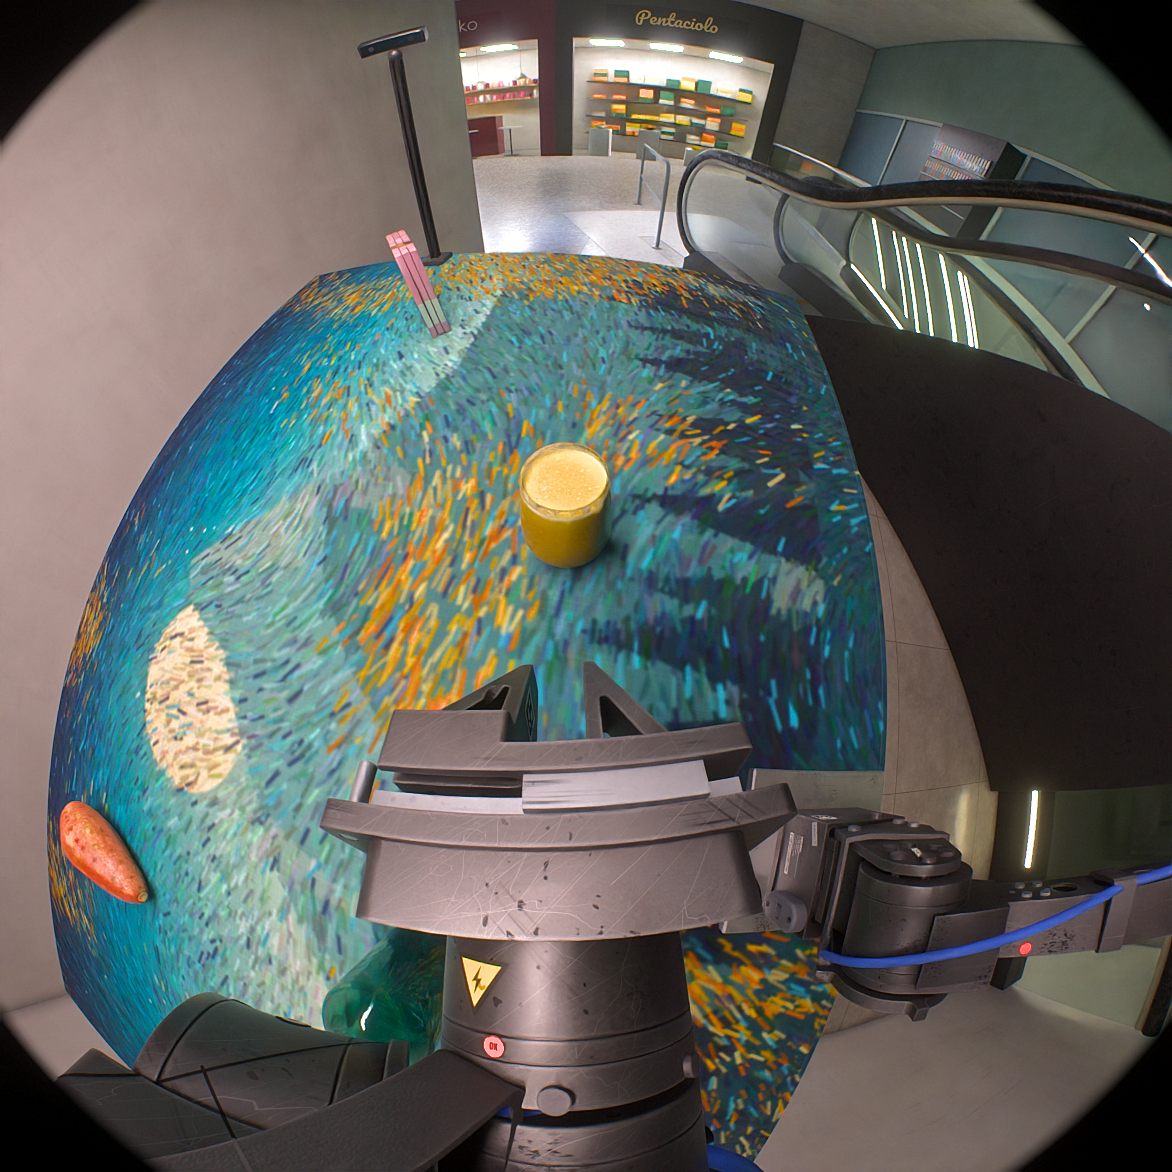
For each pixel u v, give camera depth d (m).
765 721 0.308
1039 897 0.057
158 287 0.363
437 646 0.326
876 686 0.318
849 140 3.085
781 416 0.454
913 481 1.211
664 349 0.498
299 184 0.573
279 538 0.364
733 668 0.326
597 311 0.536
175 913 0.174
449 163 1.184
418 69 0.595
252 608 0.331
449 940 0.056
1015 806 0.797
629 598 0.349
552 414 0.435
